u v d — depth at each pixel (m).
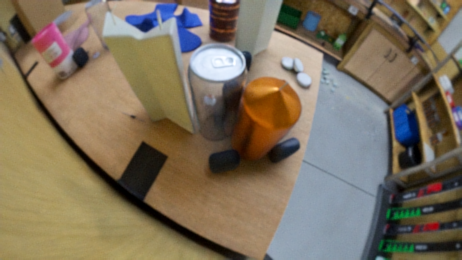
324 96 1.538
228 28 0.364
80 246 0.068
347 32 1.621
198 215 0.241
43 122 0.240
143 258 0.111
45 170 0.112
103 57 0.371
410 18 0.864
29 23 0.344
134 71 0.181
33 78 0.342
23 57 0.411
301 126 0.315
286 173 0.276
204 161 0.277
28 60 0.393
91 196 0.160
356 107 1.530
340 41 1.544
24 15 0.284
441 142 0.699
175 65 0.144
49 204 0.077
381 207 1.048
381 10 1.093
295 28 1.724
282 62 0.372
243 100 0.174
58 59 0.279
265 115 0.162
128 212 0.202
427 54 0.951
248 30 0.289
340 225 1.033
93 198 0.159
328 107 1.485
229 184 0.264
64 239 0.061
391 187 1.163
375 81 1.504
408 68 1.050
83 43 0.405
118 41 0.136
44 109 0.352
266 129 0.167
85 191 0.158
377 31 1.043
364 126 1.436
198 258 0.178
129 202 0.252
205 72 0.158
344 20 1.576
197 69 0.159
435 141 0.716
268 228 0.237
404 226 0.738
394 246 0.725
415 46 0.866
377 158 1.292
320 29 1.847
